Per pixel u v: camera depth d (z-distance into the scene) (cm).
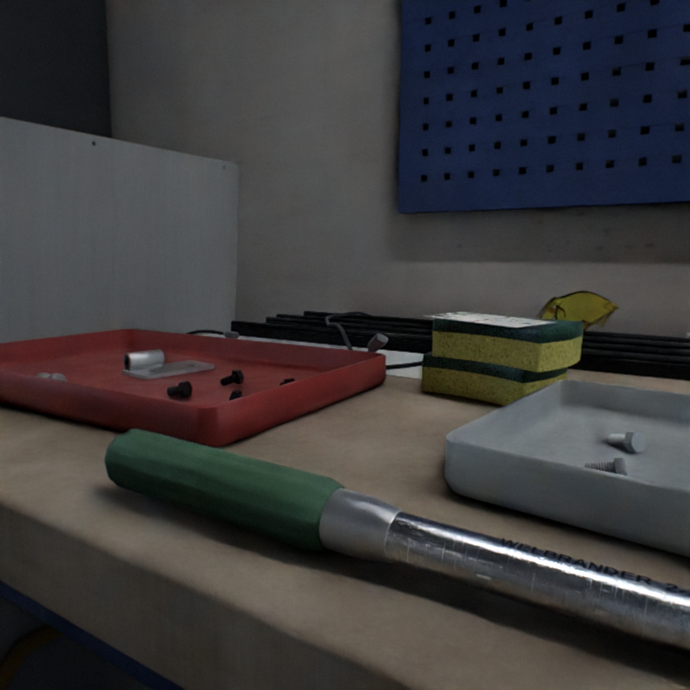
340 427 33.9
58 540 21.6
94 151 82.3
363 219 101.0
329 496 18.7
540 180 81.8
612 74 77.7
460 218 91.4
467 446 23.1
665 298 77.2
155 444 22.7
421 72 89.7
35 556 22.6
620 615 14.2
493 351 39.3
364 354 46.3
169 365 49.1
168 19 121.2
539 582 15.2
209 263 103.4
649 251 77.6
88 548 20.5
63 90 125.0
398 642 14.9
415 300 97.3
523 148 82.6
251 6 109.1
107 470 23.4
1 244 73.9
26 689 70.7
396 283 98.9
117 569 19.7
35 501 23.3
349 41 98.7
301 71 104.6
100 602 20.5
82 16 127.1
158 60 124.2
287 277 111.6
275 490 19.3
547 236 84.5
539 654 14.5
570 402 35.9
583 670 13.9
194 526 21.2
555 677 13.7
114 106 133.7
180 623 18.1
